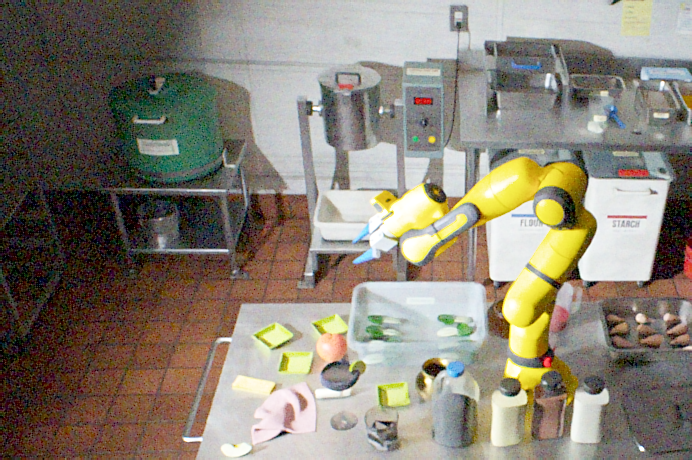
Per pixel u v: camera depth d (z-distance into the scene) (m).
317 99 4.271
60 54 3.964
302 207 4.613
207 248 4.101
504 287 4.349
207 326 3.880
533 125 3.849
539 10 4.164
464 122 3.801
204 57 4.067
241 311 2.622
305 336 2.562
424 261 2.190
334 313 2.661
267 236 4.488
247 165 4.429
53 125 4.158
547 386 2.221
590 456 2.298
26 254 4.158
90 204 4.425
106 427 3.351
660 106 4.050
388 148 4.486
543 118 3.917
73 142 4.221
